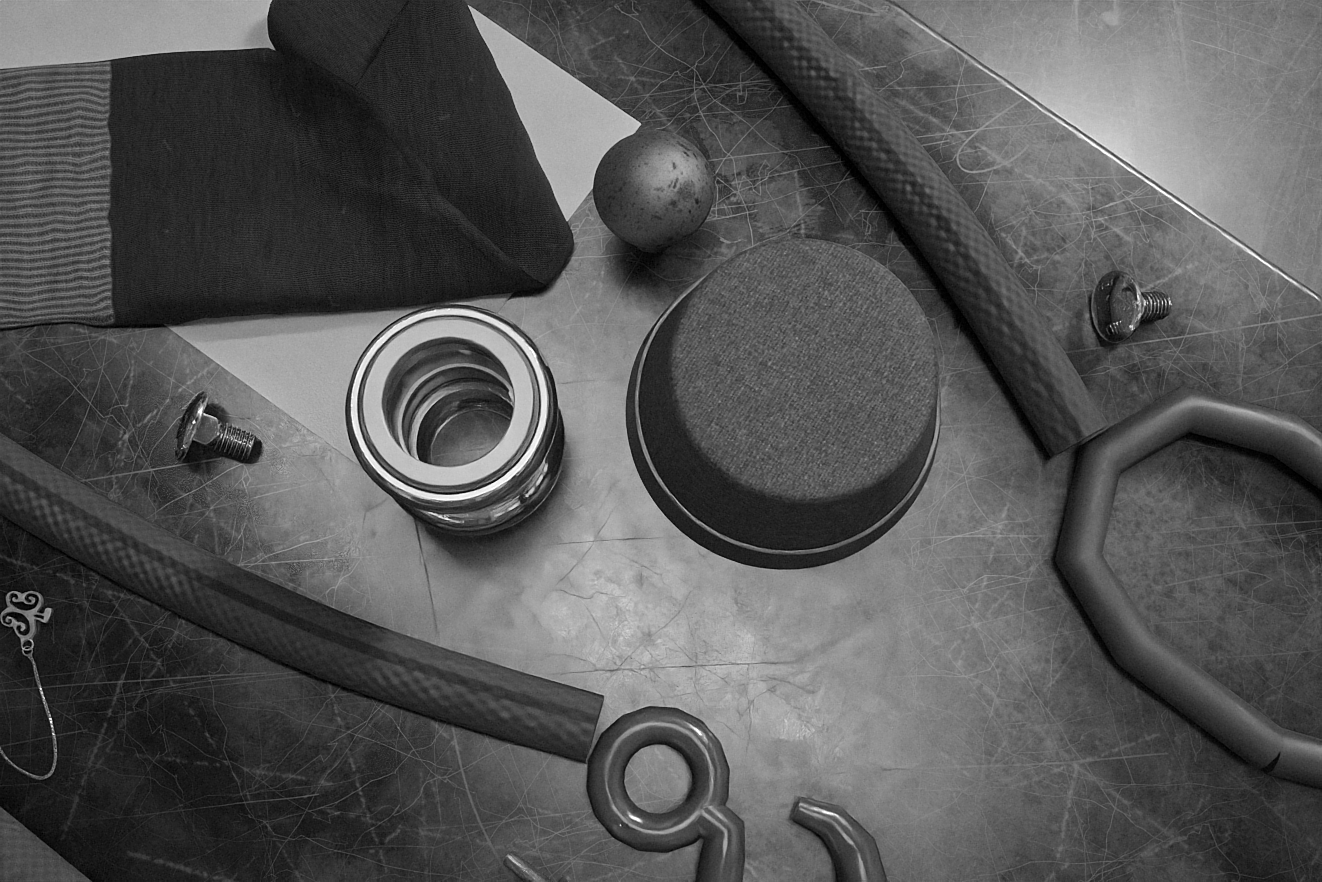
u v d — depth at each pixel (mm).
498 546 422
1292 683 419
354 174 429
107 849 406
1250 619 422
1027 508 426
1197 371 434
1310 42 1225
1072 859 410
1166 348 435
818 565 421
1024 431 430
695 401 374
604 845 408
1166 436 418
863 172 432
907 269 437
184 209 432
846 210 440
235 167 436
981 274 419
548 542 422
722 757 403
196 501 422
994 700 417
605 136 442
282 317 432
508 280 427
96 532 403
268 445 425
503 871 407
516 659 416
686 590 421
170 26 446
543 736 398
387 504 423
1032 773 414
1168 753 415
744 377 375
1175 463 429
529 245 430
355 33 437
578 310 434
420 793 410
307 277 424
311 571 420
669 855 408
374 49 437
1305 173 1205
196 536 421
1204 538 425
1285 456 421
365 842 408
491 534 422
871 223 440
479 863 407
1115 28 1224
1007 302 418
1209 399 420
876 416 374
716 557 422
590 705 400
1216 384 433
